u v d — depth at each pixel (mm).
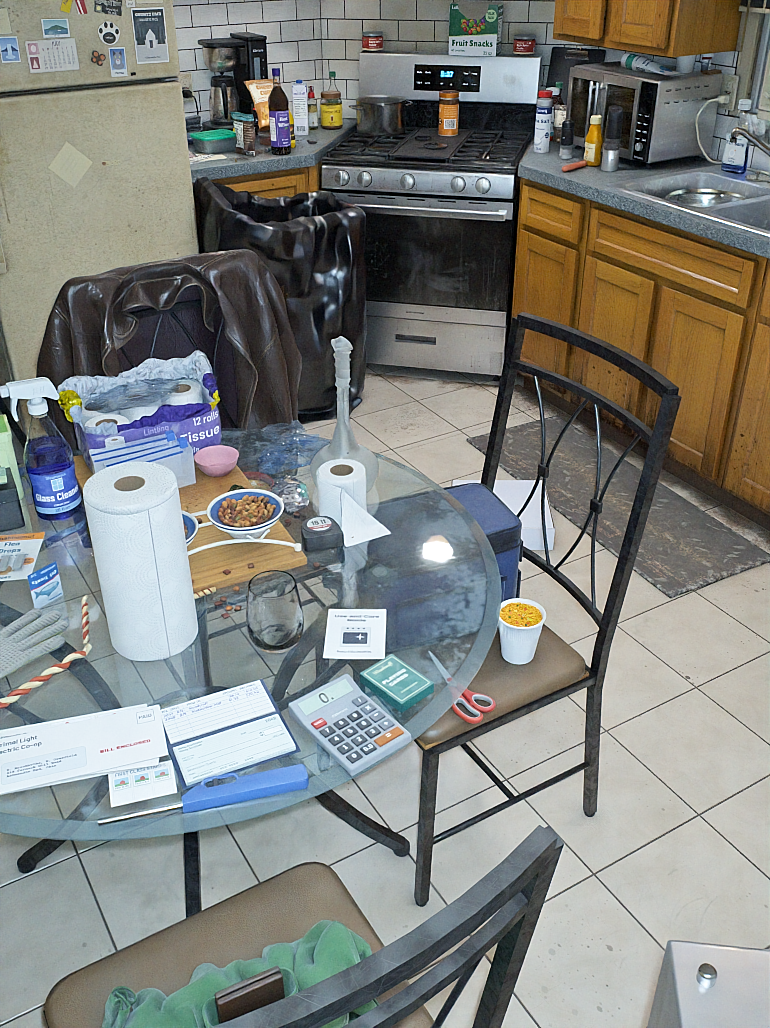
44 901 2030
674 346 3210
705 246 2978
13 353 3342
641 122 3434
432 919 816
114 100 3142
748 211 3122
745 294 2898
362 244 3644
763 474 3036
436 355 4129
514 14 4000
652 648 2700
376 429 3830
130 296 2225
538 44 4036
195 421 1990
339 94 4108
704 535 3158
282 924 1440
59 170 3152
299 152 3789
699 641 2724
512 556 1956
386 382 4202
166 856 2124
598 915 1993
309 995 760
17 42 2928
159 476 1450
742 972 892
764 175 3405
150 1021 1237
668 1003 901
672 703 2516
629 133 3556
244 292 2380
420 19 4096
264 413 2510
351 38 4201
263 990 1209
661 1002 933
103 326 2198
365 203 3864
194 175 3569
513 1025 1800
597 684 1972
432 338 4123
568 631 2766
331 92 4114
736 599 2886
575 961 1907
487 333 4023
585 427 3830
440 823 2194
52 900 2032
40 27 2943
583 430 3808
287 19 4120
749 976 889
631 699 2529
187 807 1263
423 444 3722
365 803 2244
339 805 2034
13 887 2060
